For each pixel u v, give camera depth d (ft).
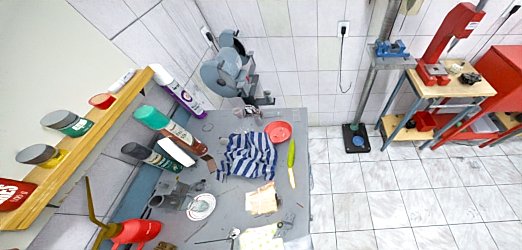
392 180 5.083
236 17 2.972
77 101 1.268
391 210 4.602
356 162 5.403
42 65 1.112
